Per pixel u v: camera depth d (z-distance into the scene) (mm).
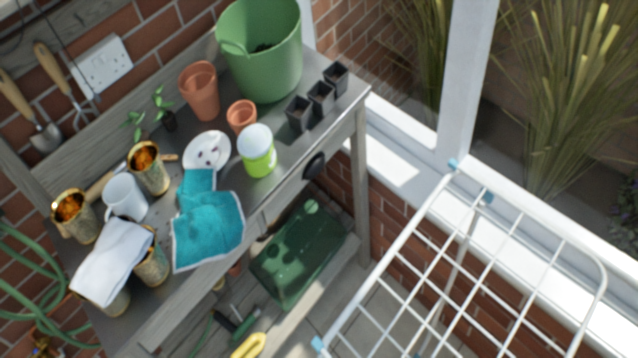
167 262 951
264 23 1320
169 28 1217
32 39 948
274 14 1297
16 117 1014
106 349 885
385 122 1470
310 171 1163
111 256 873
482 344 1531
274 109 1220
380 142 1490
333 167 1723
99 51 1058
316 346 784
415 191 1352
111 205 995
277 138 1153
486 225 1246
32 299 1245
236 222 1012
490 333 1446
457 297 1492
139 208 1046
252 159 1030
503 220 1246
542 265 1153
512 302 1249
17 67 948
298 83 1267
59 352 1373
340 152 1605
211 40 1268
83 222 991
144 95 1175
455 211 1289
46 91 1043
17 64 946
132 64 1140
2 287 1069
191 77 1224
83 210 984
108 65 1089
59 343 1387
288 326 1570
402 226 1531
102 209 1107
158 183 1063
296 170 1104
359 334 1733
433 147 1363
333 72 1216
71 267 1018
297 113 1148
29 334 1259
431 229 1387
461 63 1070
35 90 1019
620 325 1038
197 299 1046
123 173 1046
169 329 1012
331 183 1824
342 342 1725
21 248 1155
